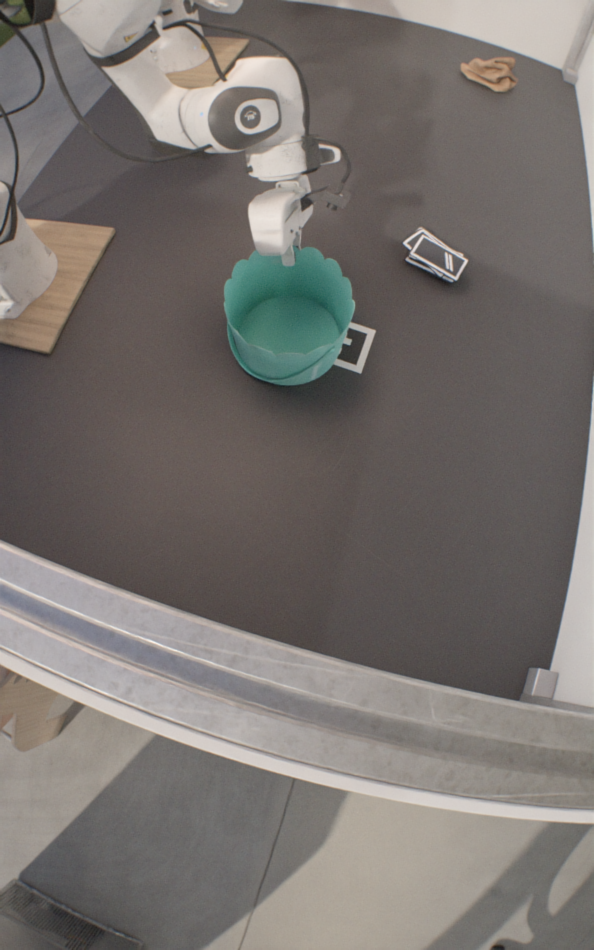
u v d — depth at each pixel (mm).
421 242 874
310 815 1407
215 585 767
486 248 924
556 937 1240
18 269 804
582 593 712
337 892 1333
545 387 850
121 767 1437
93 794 1409
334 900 1325
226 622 753
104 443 820
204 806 1411
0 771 1413
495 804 174
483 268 911
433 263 865
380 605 760
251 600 762
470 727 183
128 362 856
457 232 932
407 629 751
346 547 782
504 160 998
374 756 180
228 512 794
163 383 846
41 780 1413
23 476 806
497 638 747
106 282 898
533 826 1377
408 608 759
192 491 801
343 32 1141
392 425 829
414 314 881
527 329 879
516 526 790
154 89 560
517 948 1239
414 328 874
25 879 1307
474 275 906
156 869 1347
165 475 807
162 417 831
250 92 539
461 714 184
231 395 840
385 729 191
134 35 427
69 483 803
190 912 1306
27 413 833
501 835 1374
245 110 544
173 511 793
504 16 1044
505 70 1036
